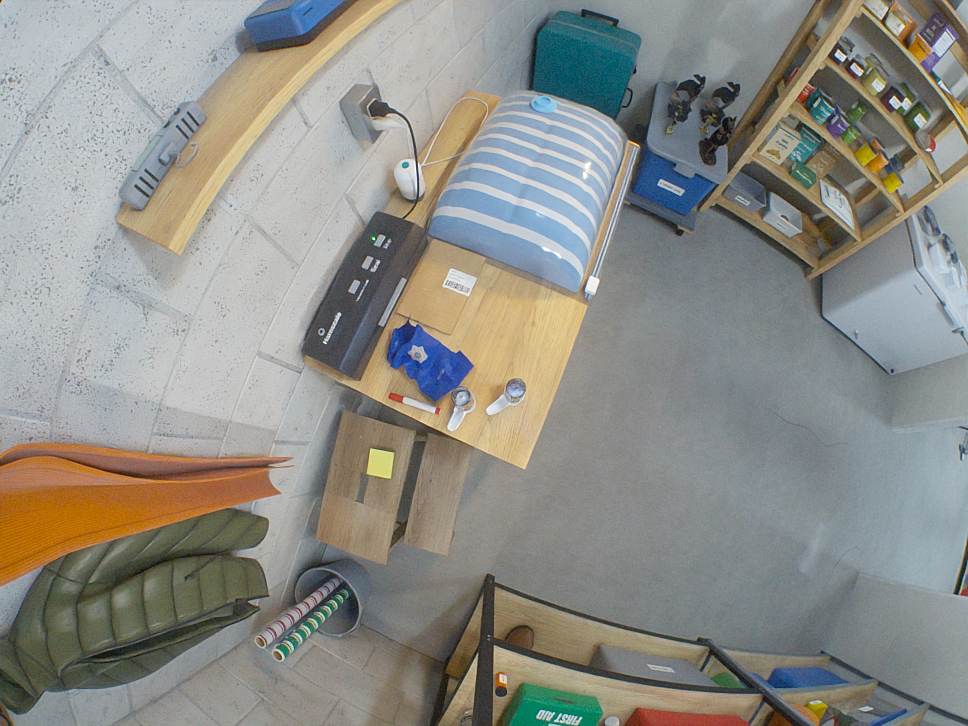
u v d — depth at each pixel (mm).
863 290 1209
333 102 536
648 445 1490
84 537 224
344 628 1144
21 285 141
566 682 811
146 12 130
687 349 1570
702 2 856
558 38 1161
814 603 1272
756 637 1266
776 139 1089
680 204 1498
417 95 770
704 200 1658
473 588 1385
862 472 1407
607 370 1557
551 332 813
